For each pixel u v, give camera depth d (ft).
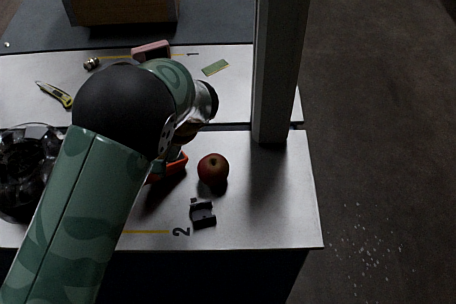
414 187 5.359
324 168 5.588
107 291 3.010
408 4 8.109
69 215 0.746
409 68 6.848
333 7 8.002
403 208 5.166
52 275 0.724
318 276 4.649
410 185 5.381
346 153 5.738
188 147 2.659
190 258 2.403
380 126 6.038
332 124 6.077
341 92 6.493
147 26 3.491
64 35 3.458
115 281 2.794
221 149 2.644
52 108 2.908
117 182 0.782
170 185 2.481
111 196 0.778
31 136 2.471
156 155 0.859
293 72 2.111
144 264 2.492
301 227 2.290
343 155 5.718
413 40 7.341
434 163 5.595
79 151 0.767
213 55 3.224
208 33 3.405
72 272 0.740
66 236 0.740
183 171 2.543
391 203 5.219
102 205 0.768
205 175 2.340
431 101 6.352
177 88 0.954
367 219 5.087
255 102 2.349
